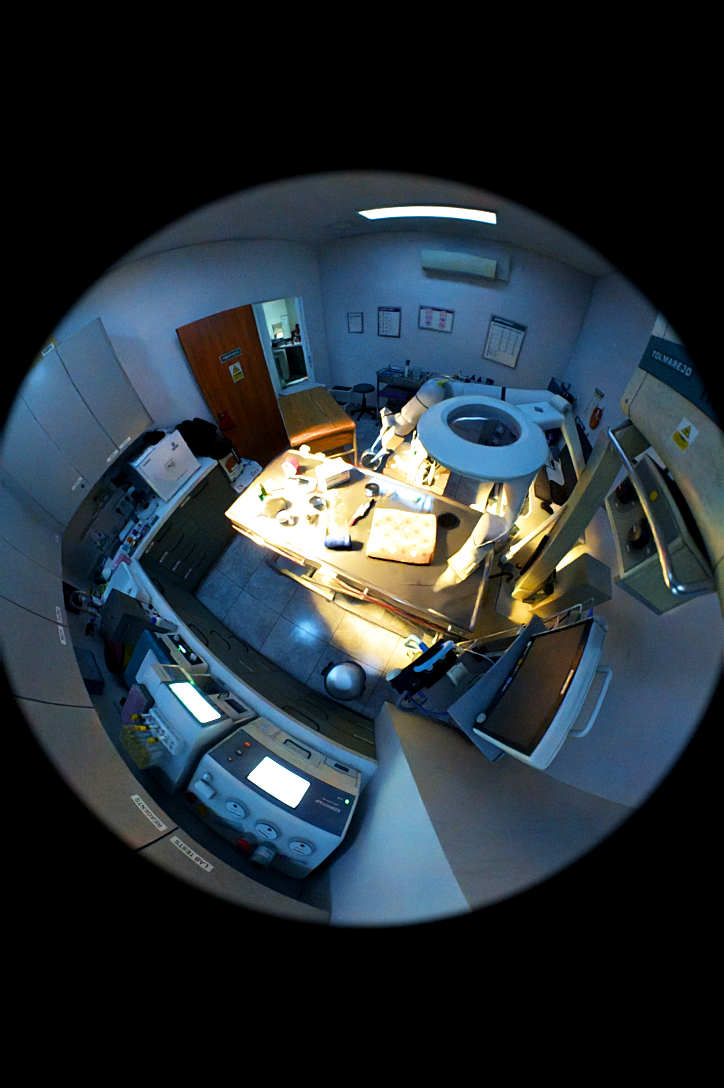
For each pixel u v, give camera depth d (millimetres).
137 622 659
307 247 993
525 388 1893
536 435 254
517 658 460
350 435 1579
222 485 1744
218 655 937
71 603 472
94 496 920
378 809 341
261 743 499
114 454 828
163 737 286
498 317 1318
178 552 1529
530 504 1068
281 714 713
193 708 416
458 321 1608
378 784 478
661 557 91
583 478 387
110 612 574
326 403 1686
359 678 1221
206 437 1505
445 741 776
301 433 1446
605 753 233
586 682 211
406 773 391
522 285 815
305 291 1577
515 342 1475
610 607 596
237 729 507
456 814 200
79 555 877
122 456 1059
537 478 1144
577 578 611
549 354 1341
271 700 830
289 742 597
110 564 1081
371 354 2508
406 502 1106
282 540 1018
